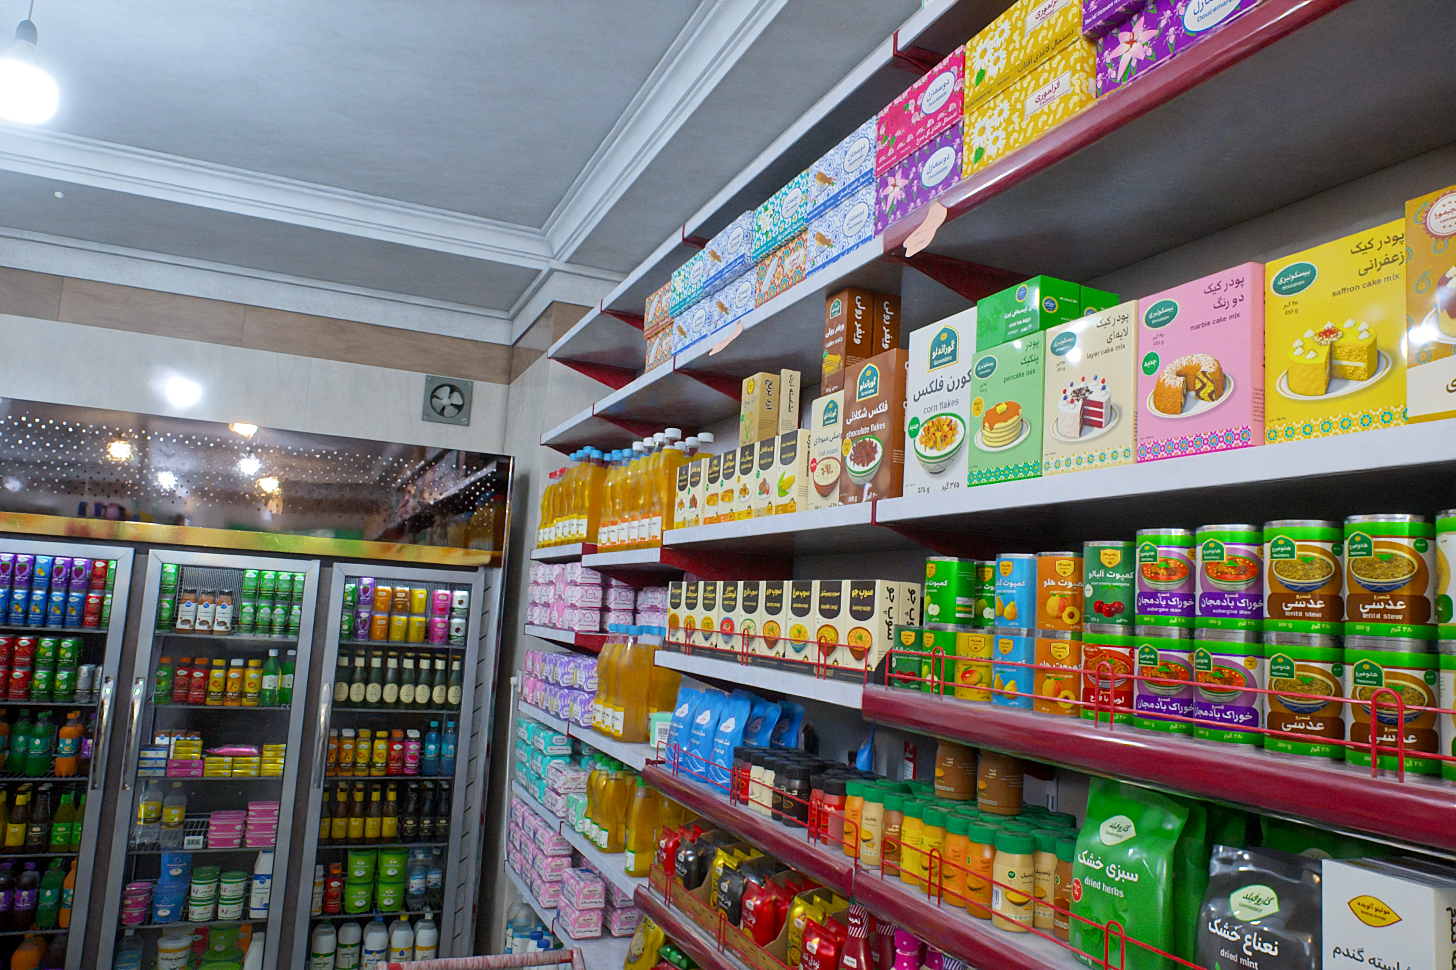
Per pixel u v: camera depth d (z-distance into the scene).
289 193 4.042
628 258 4.250
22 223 4.286
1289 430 0.989
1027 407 1.323
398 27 2.877
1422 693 0.860
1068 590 1.248
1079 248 1.601
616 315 3.326
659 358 2.794
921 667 1.535
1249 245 1.453
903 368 1.642
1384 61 1.044
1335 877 0.892
